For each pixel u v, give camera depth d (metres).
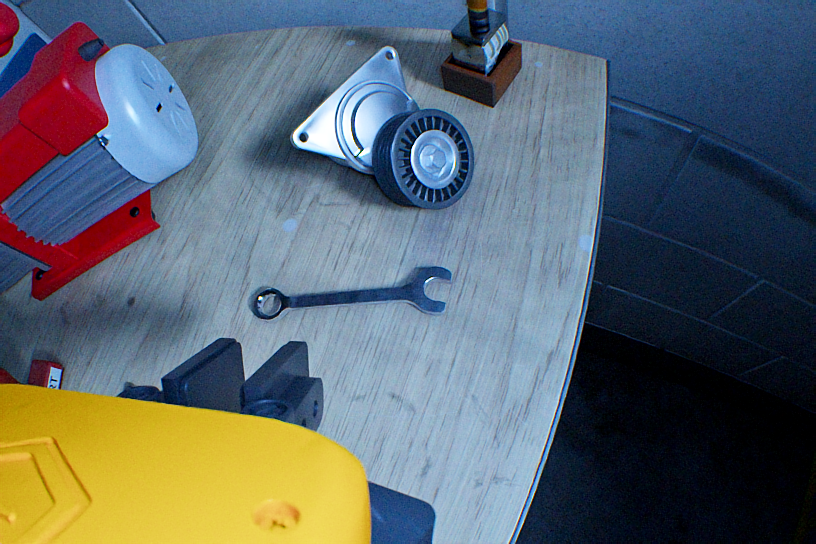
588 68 0.252
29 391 0.084
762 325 0.468
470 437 0.234
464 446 0.234
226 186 0.329
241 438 0.065
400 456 0.245
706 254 0.426
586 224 0.235
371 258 0.276
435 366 0.249
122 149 0.250
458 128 0.232
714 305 0.512
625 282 0.606
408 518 0.078
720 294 0.478
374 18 0.337
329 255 0.286
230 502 0.052
